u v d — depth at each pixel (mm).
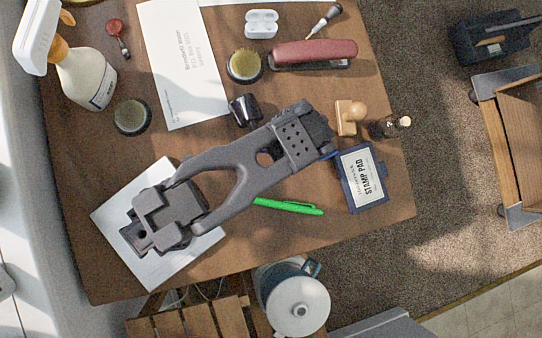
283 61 498
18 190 335
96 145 491
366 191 534
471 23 1427
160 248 247
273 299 732
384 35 1397
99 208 473
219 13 528
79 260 479
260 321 991
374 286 1342
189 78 515
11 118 347
